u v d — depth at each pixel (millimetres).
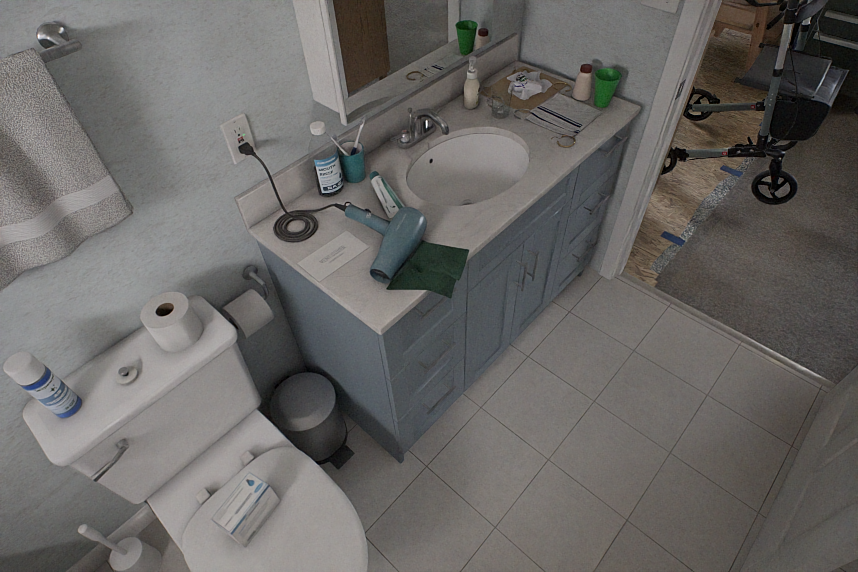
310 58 1311
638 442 1902
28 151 918
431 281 1294
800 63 2518
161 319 1241
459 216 1448
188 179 1259
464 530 1728
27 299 1119
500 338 1965
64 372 1270
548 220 1703
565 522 1734
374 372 1471
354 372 1608
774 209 2674
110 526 1661
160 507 1416
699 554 1658
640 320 2254
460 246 1373
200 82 1163
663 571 1631
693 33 1567
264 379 1874
